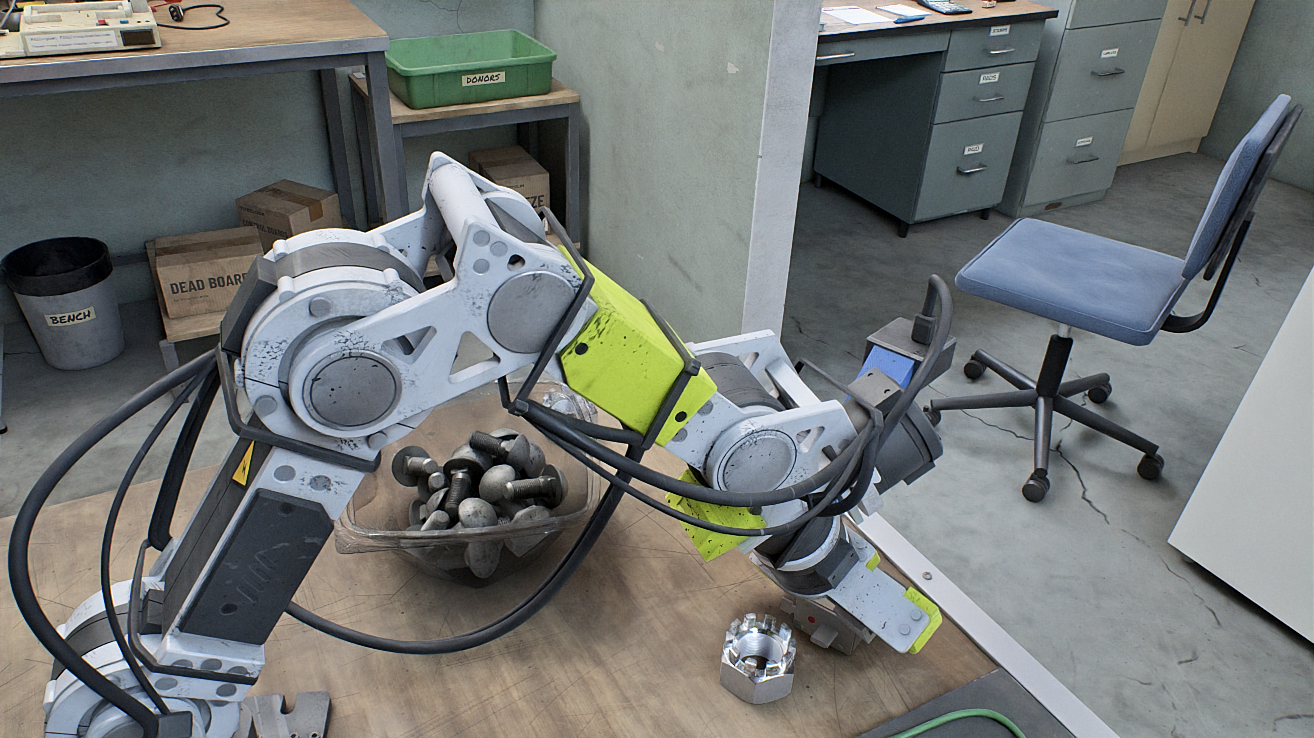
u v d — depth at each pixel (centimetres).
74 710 41.9
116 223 271.0
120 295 280.9
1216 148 423.5
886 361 59.9
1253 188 177.9
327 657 63.7
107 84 197.3
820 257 326.0
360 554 71.8
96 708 42.7
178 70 202.1
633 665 64.0
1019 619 190.8
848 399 60.0
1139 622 191.4
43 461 220.6
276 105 275.7
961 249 335.5
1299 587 183.2
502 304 37.7
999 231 349.6
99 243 252.4
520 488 68.1
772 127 205.9
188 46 199.7
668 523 75.9
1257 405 180.3
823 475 43.7
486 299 37.5
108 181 264.9
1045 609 193.3
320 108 281.8
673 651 65.1
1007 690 63.0
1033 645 185.3
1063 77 332.0
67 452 37.3
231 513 40.6
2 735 58.0
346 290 36.4
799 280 311.0
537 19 296.9
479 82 259.8
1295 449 176.8
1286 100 196.5
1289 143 396.7
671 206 248.0
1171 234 352.9
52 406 238.4
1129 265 219.2
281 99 275.6
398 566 70.9
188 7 224.9
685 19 221.8
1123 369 272.0
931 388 260.1
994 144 334.9
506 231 39.3
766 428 46.3
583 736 59.3
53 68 188.2
